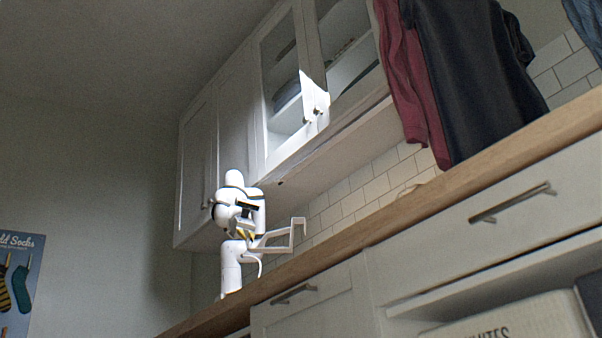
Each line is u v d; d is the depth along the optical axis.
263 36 2.710
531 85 1.595
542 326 0.916
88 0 2.891
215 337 1.859
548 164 0.926
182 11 2.995
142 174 3.608
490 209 0.945
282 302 1.416
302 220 1.845
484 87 1.466
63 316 2.909
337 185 2.383
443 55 1.497
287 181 2.345
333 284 1.299
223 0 2.946
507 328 0.966
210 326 1.737
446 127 1.306
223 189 2.116
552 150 0.926
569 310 0.893
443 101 1.347
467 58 1.511
